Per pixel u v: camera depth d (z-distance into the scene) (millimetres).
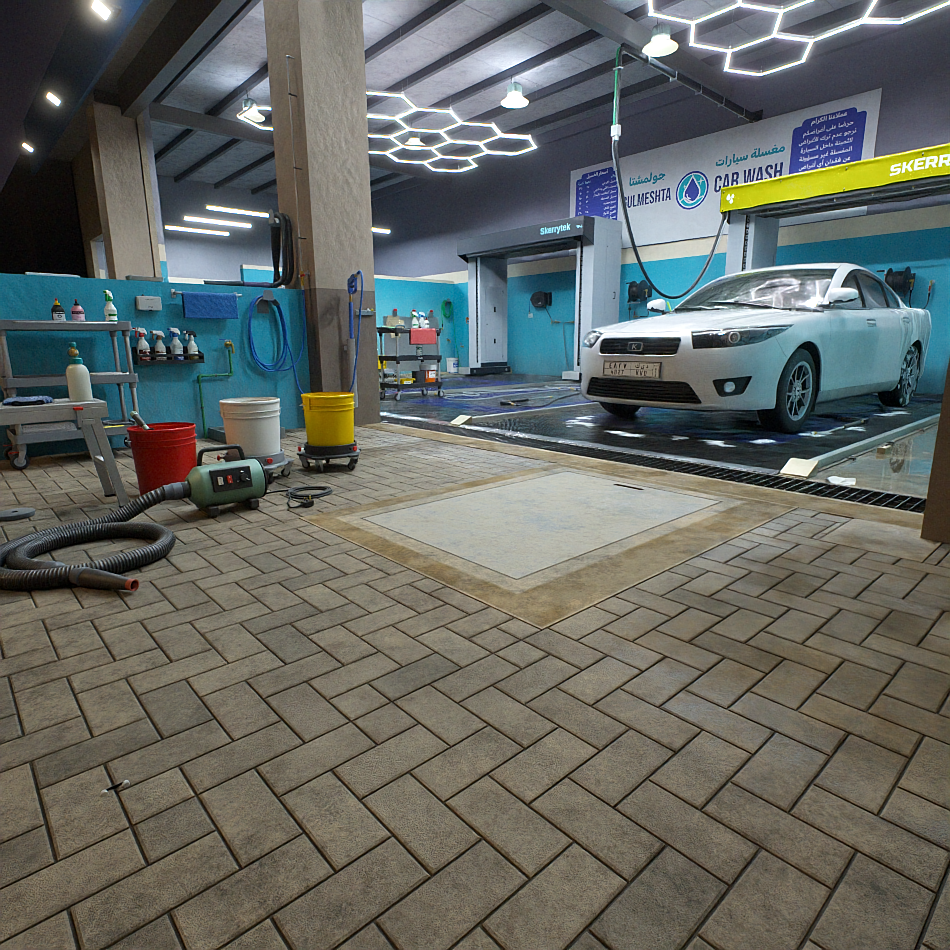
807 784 1041
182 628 1623
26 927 796
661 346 4799
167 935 782
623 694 1306
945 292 7777
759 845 918
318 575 1983
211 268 15931
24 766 1097
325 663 1440
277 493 3064
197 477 2605
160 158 13058
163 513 2721
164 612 1720
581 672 1394
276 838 933
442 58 8767
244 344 4956
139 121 9752
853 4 7431
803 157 8703
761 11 7601
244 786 1043
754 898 827
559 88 9612
